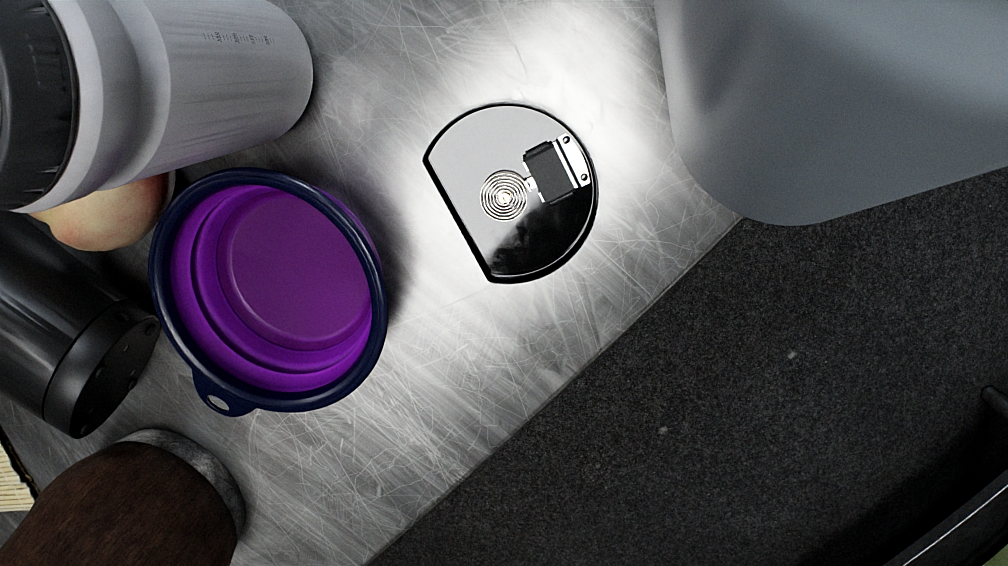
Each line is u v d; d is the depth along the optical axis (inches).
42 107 4.81
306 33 10.86
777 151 3.14
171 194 11.17
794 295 46.40
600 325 12.37
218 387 11.66
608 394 51.17
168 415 14.46
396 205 11.90
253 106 8.72
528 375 12.95
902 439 50.07
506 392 13.15
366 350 11.02
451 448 13.84
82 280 11.52
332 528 15.18
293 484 14.78
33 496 15.98
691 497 54.26
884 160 2.43
